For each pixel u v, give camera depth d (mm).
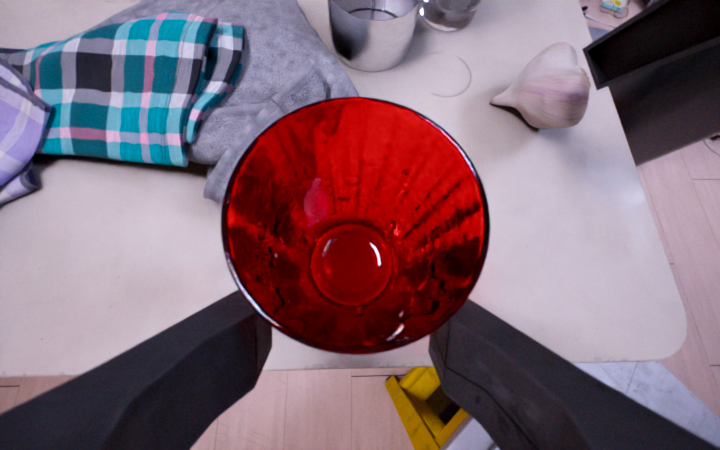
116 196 222
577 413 55
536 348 74
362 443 780
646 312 211
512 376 69
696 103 736
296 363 192
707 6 115
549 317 207
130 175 228
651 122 830
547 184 240
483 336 78
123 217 217
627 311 211
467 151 247
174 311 198
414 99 261
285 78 228
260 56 230
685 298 936
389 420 799
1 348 188
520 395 67
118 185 225
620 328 207
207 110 204
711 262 978
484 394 78
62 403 52
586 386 62
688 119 787
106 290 201
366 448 777
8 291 198
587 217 232
